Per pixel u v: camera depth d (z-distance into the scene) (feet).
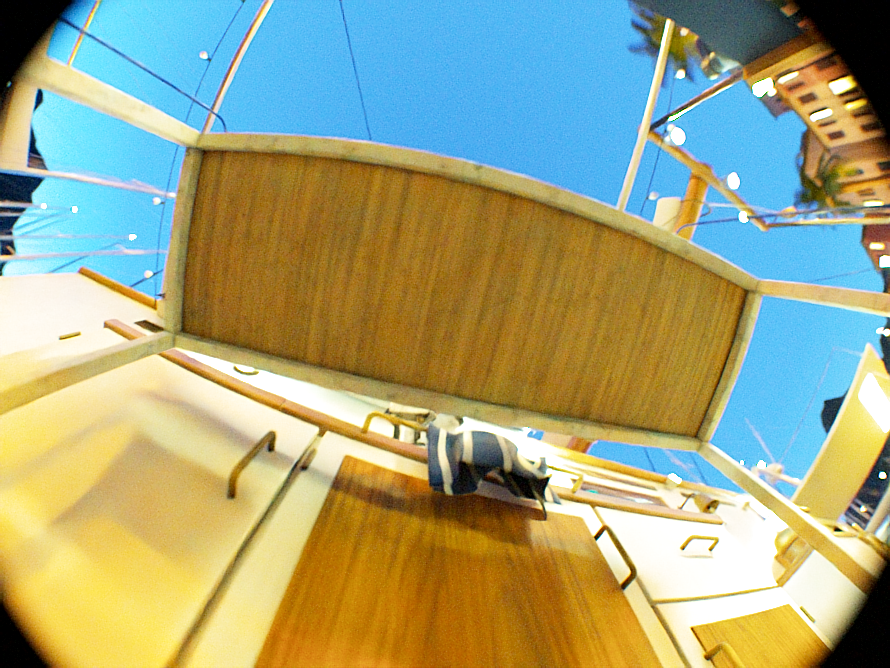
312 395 5.628
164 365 1.540
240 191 1.283
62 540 0.472
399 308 1.430
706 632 0.862
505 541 1.301
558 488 1.888
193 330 1.456
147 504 0.767
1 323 2.616
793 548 3.396
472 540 1.251
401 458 1.715
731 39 0.931
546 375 1.508
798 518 0.789
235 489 0.986
